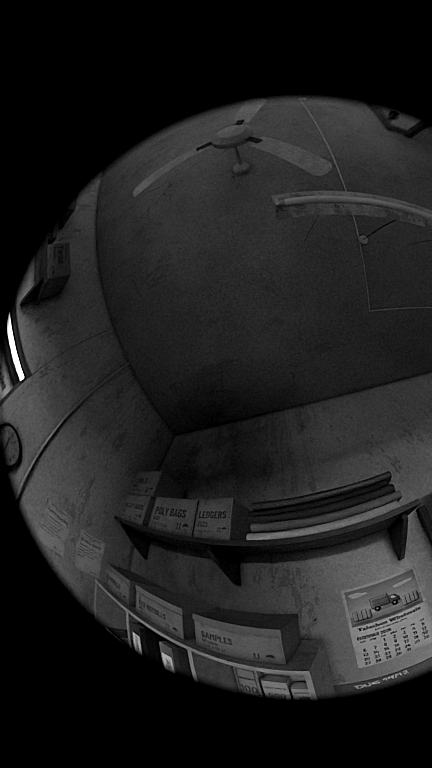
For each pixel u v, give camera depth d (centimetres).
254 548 45.9
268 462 108.3
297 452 111.0
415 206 29.8
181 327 99.2
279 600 38.3
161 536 45.1
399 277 97.6
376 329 121.1
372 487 56.6
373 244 83.0
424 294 105.3
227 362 120.8
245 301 99.0
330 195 30.8
